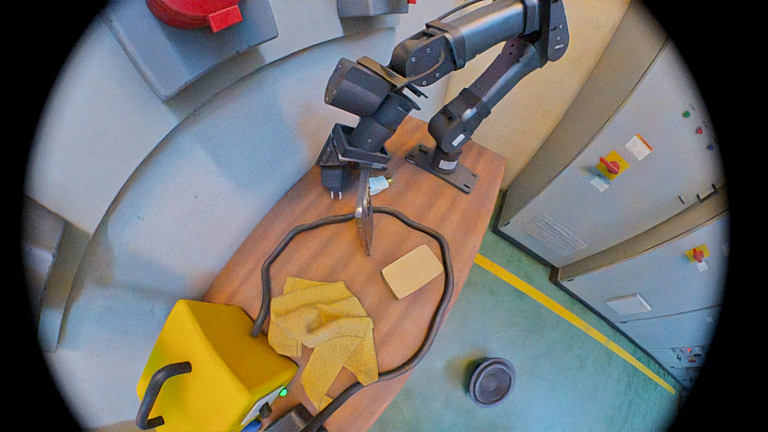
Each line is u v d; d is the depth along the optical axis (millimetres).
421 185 404
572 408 584
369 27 276
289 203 400
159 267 200
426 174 418
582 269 756
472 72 811
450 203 381
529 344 885
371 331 275
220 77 150
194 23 52
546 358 819
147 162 133
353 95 185
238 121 229
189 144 178
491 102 242
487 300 1049
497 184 401
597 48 258
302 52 235
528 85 665
